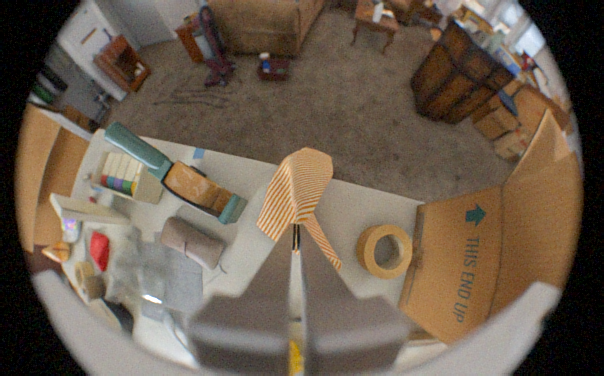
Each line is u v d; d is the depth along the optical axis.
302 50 1.582
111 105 1.486
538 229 0.068
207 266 0.293
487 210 0.159
